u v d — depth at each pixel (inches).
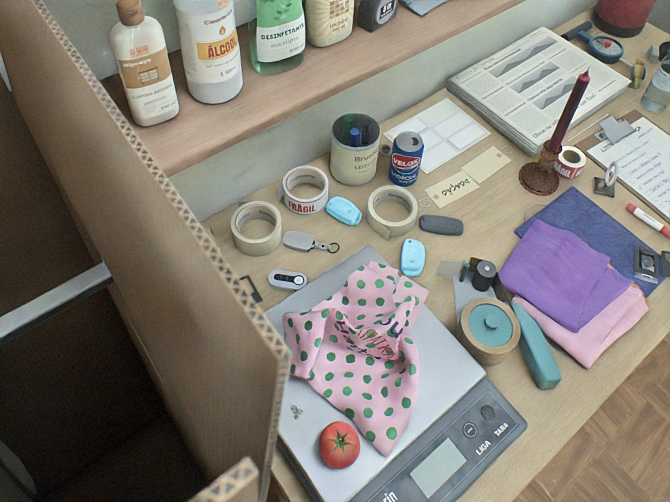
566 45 61.38
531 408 37.29
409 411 32.63
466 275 43.59
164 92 30.08
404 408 32.80
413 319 38.50
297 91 33.65
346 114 48.16
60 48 16.47
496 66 58.40
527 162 51.81
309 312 36.13
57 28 16.75
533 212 48.03
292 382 35.42
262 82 34.04
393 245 45.17
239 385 13.18
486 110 54.27
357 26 38.27
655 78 55.40
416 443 34.01
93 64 32.92
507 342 38.31
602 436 63.70
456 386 35.74
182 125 31.35
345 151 46.19
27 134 31.36
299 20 32.79
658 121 56.33
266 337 10.75
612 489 60.21
